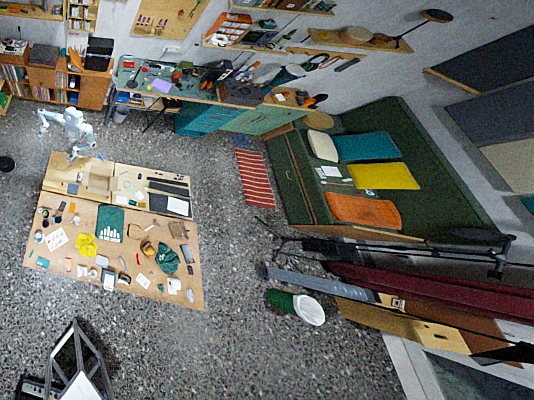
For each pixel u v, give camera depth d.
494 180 1.573
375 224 1.889
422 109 1.971
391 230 1.908
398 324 1.623
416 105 2.012
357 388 1.723
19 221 2.392
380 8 1.515
